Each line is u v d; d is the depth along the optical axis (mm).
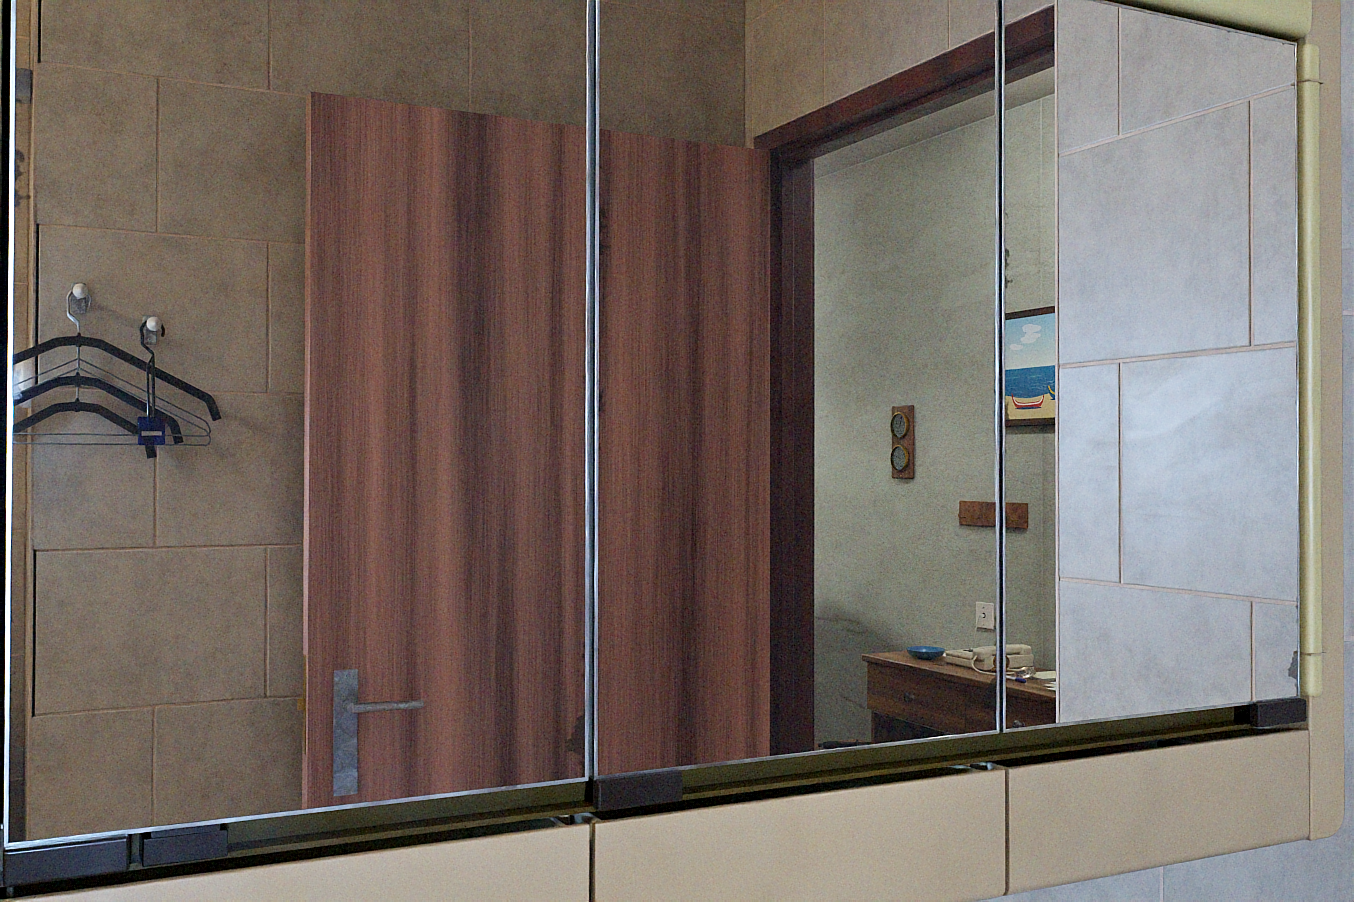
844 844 623
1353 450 1015
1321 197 783
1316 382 776
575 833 561
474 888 541
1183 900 926
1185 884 927
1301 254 780
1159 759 718
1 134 469
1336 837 1001
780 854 607
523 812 567
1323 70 785
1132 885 904
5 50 590
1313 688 773
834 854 621
